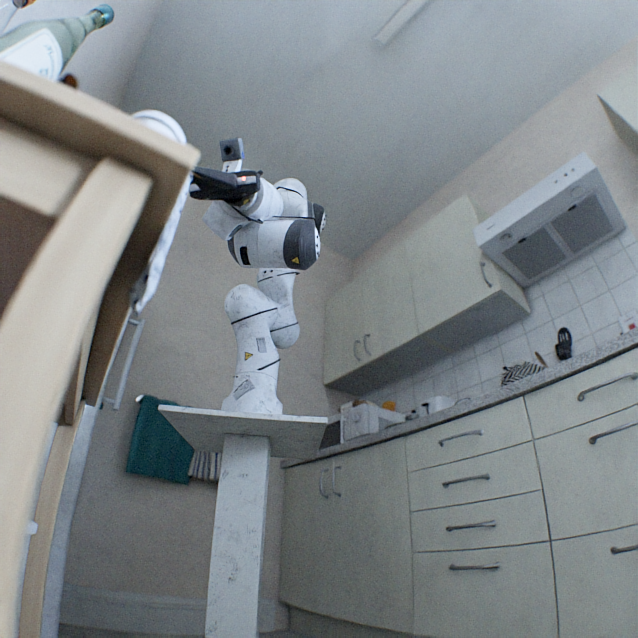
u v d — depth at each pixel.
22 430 0.139
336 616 1.227
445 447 1.170
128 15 1.212
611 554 0.627
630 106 1.136
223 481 0.708
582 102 1.696
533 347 1.586
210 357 1.983
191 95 1.999
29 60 0.231
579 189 1.198
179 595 1.312
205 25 1.637
